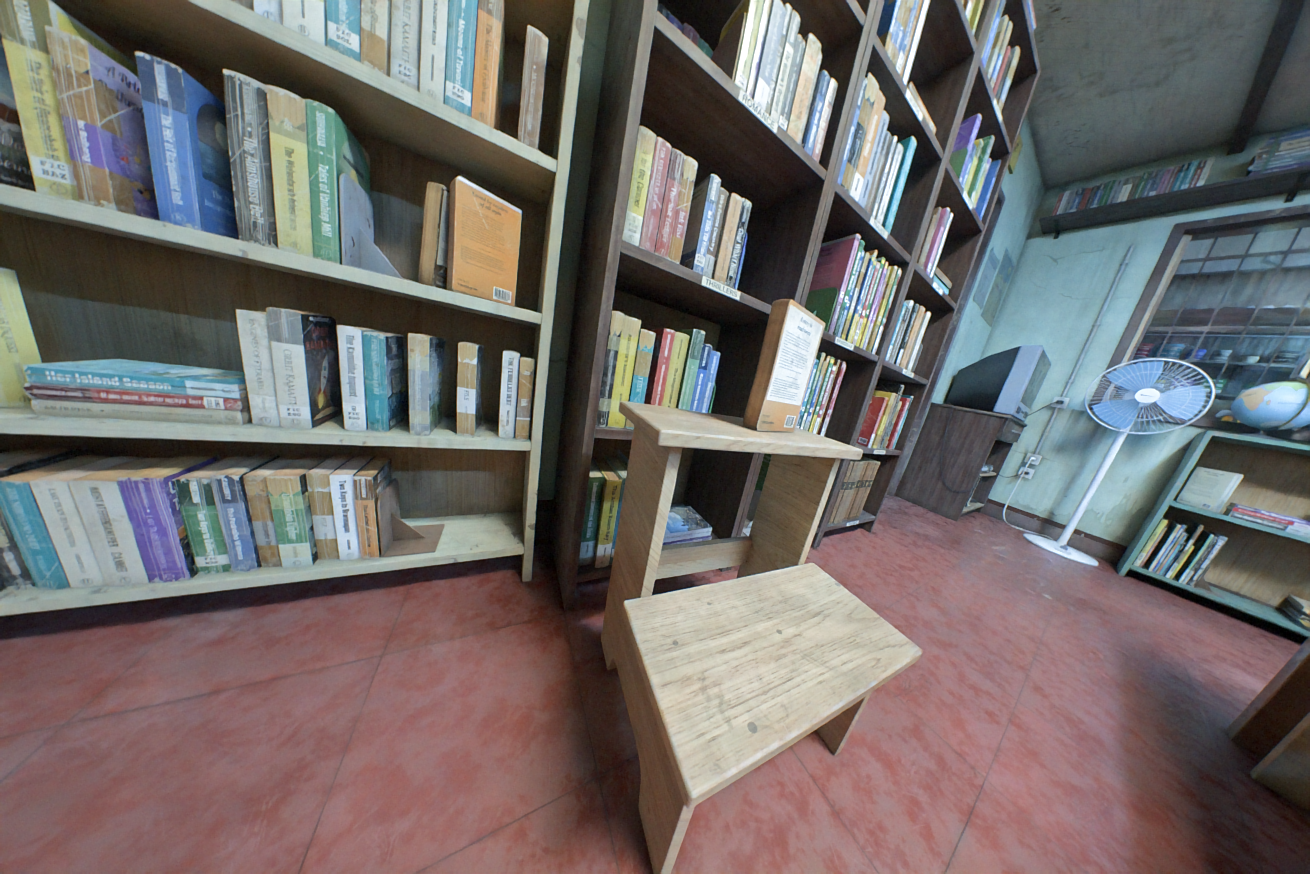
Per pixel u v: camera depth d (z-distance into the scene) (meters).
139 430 0.346
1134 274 1.644
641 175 0.465
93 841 0.245
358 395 0.458
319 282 0.490
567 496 0.653
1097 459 1.745
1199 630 1.078
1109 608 1.118
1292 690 0.557
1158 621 1.089
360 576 0.598
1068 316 1.868
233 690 0.377
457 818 0.321
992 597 1.036
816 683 0.326
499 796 0.346
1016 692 0.647
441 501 0.693
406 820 0.310
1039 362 1.660
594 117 0.616
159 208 0.316
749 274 0.835
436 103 0.392
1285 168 1.192
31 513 0.328
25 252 0.342
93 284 0.376
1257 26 0.991
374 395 0.468
